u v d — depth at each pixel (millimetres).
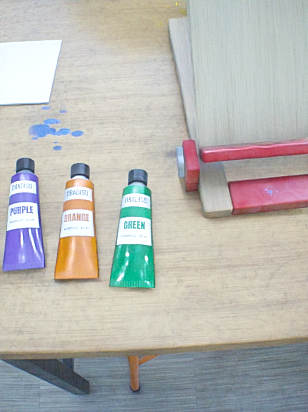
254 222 457
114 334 403
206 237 450
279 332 399
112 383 1213
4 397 1194
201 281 427
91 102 547
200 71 438
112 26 622
